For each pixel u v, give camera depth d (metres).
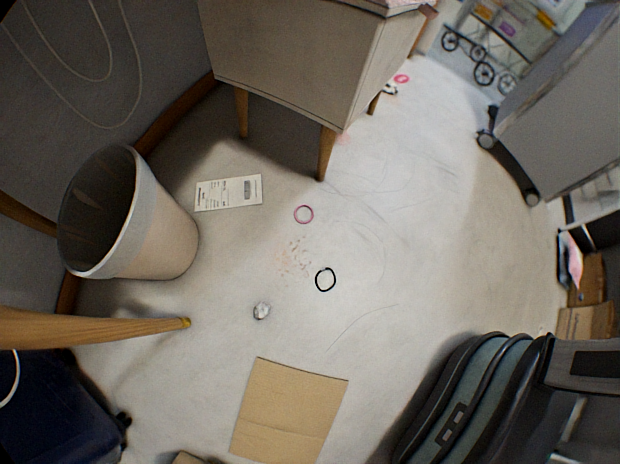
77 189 0.197
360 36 0.159
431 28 0.659
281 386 0.371
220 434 0.313
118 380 0.295
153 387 0.317
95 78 0.188
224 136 0.514
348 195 0.512
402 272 0.479
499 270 0.526
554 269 0.587
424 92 0.704
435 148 0.610
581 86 0.180
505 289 0.512
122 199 0.311
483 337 0.356
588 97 0.178
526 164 0.544
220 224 0.450
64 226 0.173
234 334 0.393
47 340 0.058
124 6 0.124
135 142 0.403
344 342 0.419
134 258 0.224
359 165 0.541
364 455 0.336
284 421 0.346
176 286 0.398
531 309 0.510
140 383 0.311
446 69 0.833
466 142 0.656
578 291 0.504
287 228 0.470
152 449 0.247
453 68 0.869
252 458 0.300
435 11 0.181
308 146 0.536
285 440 0.330
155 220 0.250
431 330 0.449
